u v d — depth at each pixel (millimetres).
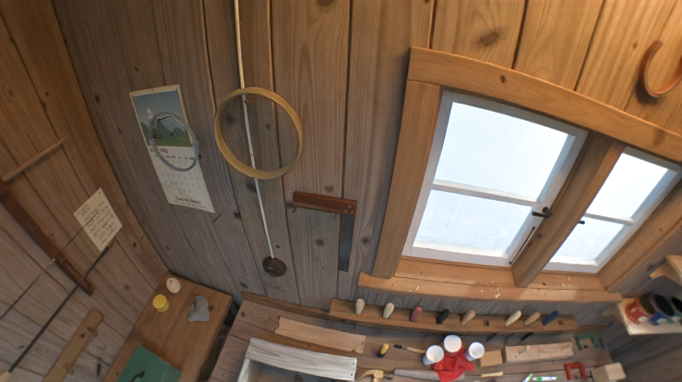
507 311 823
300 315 1045
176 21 407
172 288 1028
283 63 450
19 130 387
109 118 609
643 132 310
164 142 625
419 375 806
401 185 551
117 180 818
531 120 473
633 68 265
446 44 369
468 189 636
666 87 249
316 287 912
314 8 373
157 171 705
